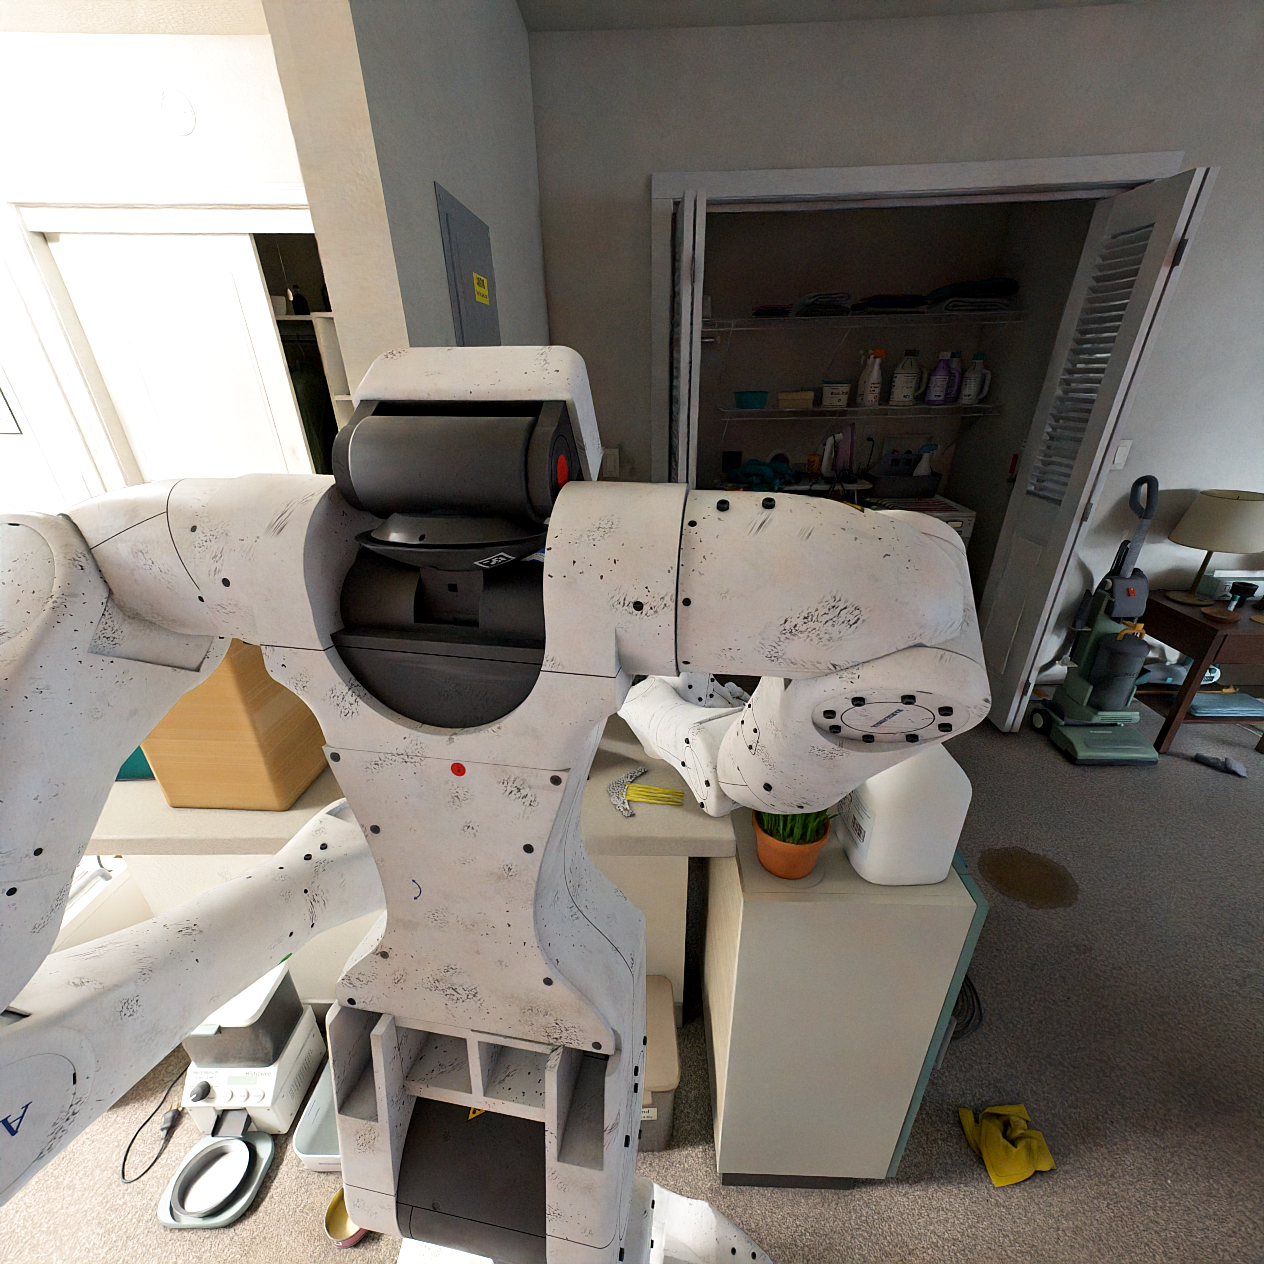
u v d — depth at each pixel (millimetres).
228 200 2011
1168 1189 1183
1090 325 2126
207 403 2344
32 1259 1120
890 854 816
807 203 2027
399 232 868
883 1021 938
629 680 316
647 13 1729
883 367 3138
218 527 292
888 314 2715
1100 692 2379
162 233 2099
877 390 2879
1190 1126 1276
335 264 855
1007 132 1896
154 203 2025
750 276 2969
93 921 1288
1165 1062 1385
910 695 268
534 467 275
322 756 945
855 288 2982
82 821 314
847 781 356
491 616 297
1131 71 1831
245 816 856
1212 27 1789
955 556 296
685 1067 1373
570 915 375
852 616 251
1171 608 2350
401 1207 403
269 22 746
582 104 1886
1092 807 2143
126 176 2005
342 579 312
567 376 296
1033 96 1858
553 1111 358
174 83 1896
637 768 941
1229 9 1772
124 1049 343
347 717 309
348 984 379
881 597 251
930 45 1811
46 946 307
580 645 271
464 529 278
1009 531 2477
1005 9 1766
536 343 1921
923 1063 988
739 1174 1162
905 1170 1204
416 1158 404
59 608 296
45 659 293
